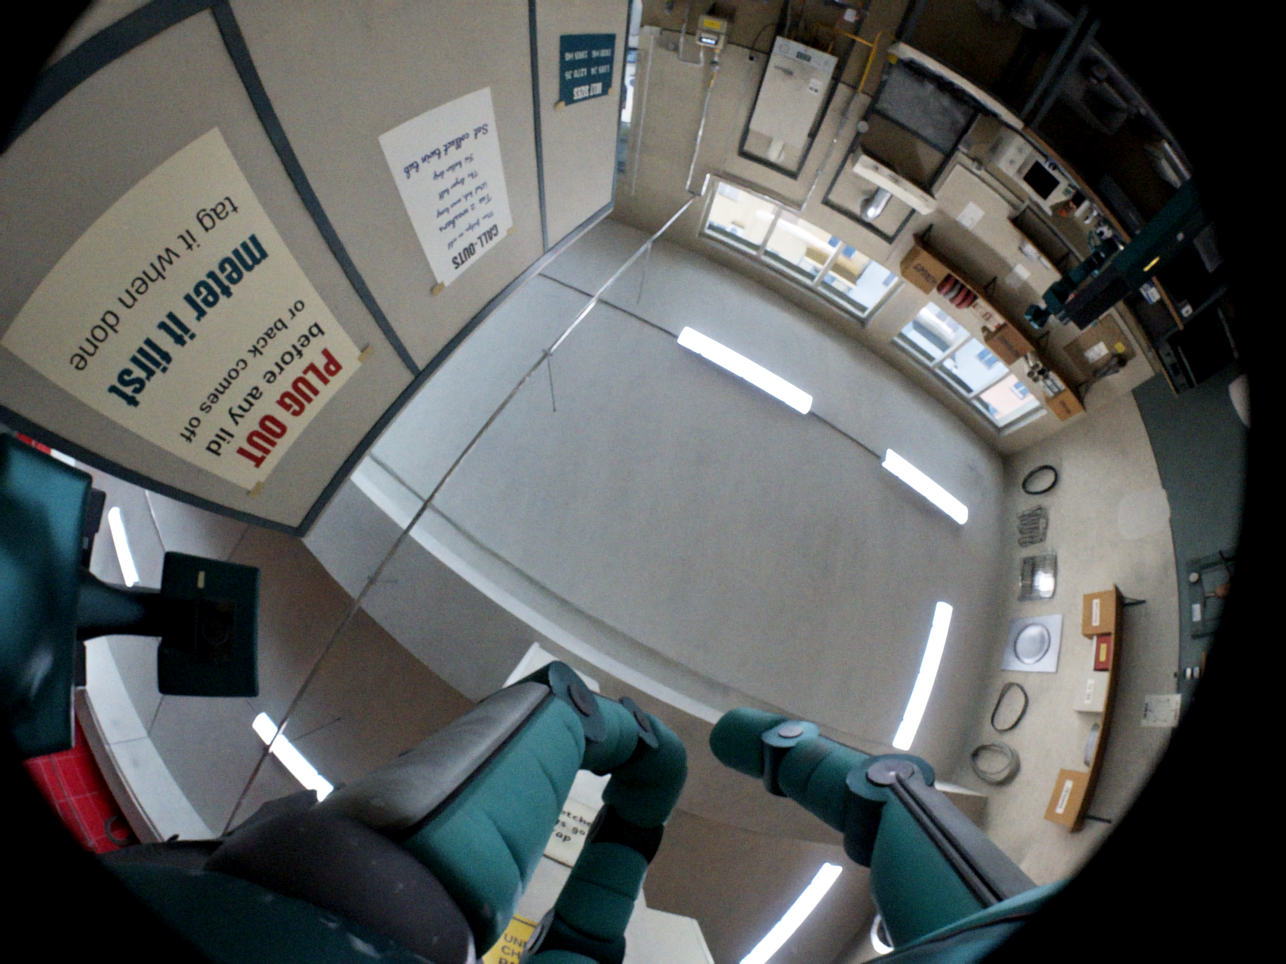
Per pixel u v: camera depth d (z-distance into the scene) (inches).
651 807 2.28
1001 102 20.93
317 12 7.16
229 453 17.72
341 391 26.46
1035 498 70.08
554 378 100.76
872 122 54.74
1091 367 44.10
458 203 26.59
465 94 19.33
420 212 23.72
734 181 93.99
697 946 5.60
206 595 6.30
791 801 40.35
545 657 51.79
